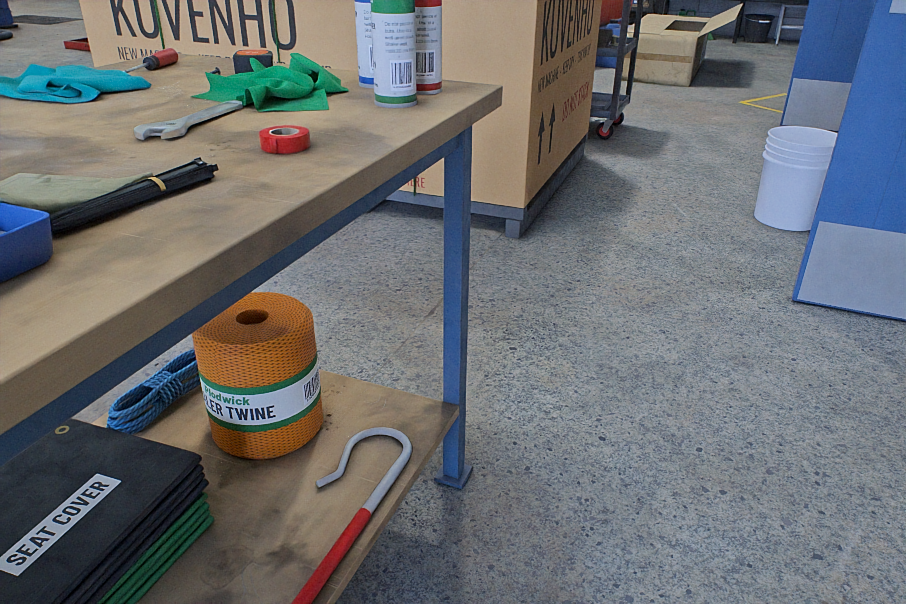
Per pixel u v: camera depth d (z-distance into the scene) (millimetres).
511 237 2826
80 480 1086
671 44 5322
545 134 2863
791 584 1370
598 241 2808
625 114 4626
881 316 2288
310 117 1011
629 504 1552
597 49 3838
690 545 1452
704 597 1341
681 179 3489
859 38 4020
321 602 1061
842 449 1723
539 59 2555
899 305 2249
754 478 1629
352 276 2508
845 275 2274
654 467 1657
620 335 2179
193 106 1059
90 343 497
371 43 1151
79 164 811
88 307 520
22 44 6697
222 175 784
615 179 3475
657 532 1482
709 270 2590
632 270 2581
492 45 2505
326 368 1999
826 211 2211
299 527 1190
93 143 885
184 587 1081
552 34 2666
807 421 1817
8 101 1071
